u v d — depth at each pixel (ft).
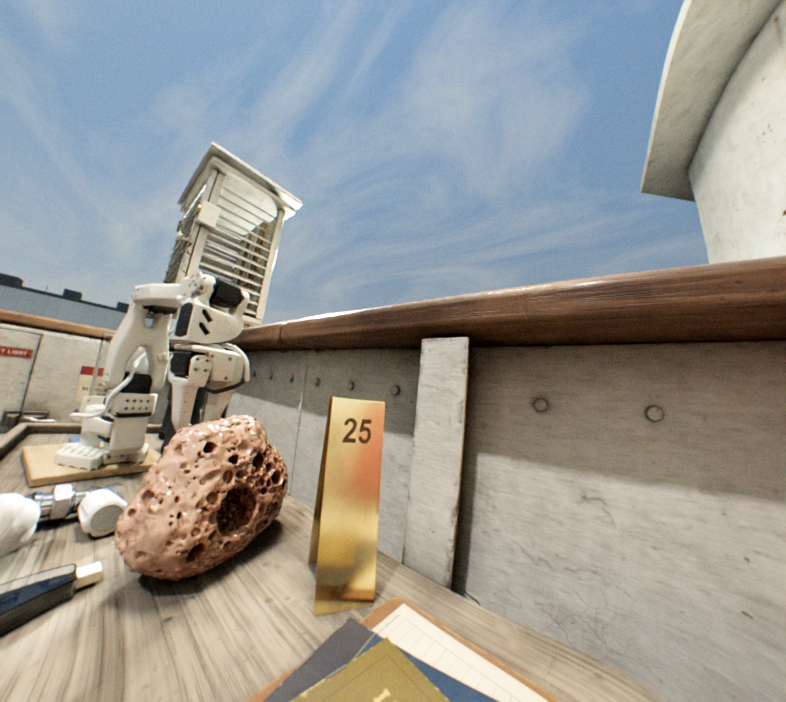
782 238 2.107
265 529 0.808
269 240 2.740
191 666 0.349
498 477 0.814
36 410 1.867
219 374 0.838
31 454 0.887
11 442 0.963
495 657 0.428
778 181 2.104
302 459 1.445
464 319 0.757
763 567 0.427
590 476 0.665
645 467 0.593
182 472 0.542
